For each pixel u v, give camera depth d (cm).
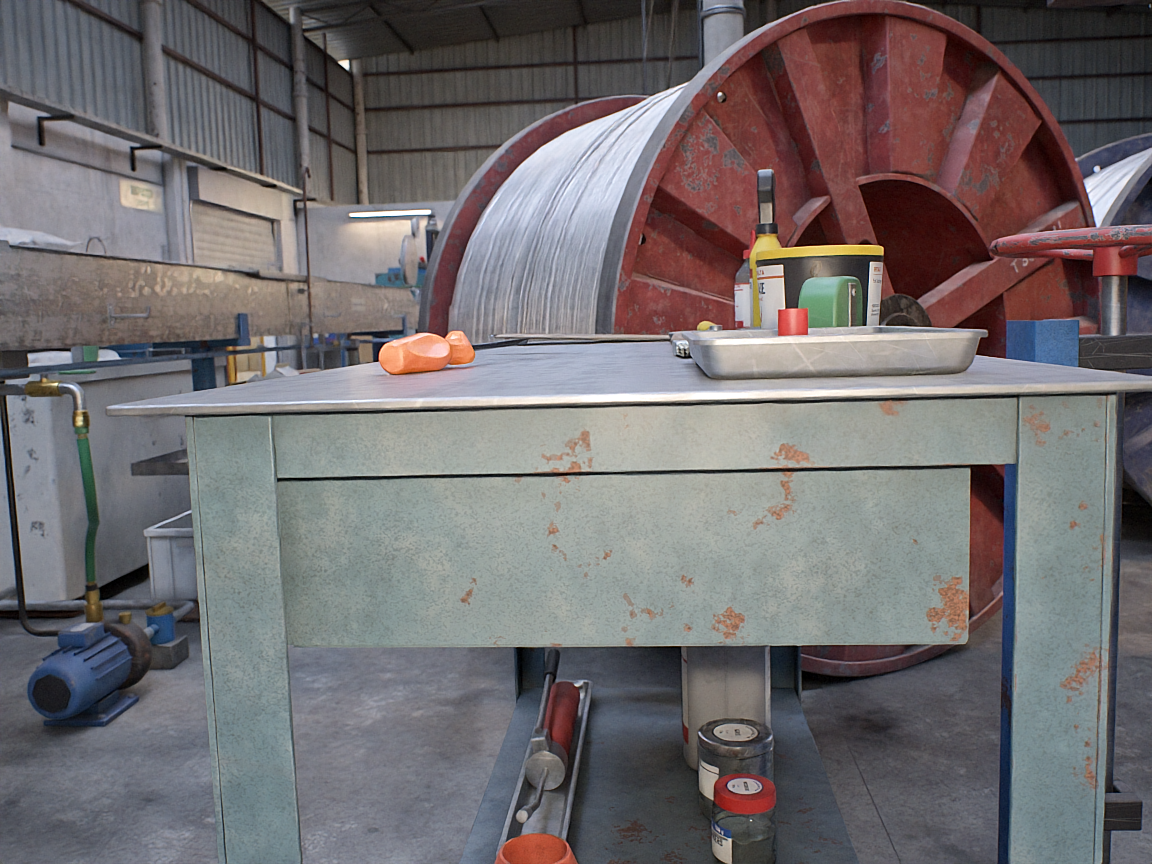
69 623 313.0
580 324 228.9
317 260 1453.3
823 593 60.0
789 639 60.5
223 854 59.5
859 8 227.5
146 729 227.4
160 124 1057.4
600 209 233.1
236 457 56.8
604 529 60.7
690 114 208.2
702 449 55.2
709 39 408.8
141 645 245.6
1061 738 54.8
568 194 252.4
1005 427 53.8
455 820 181.6
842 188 230.2
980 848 166.1
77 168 897.0
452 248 299.4
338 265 1451.6
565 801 140.3
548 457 55.9
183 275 271.6
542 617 61.6
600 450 55.6
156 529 335.0
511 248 269.9
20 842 177.6
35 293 205.9
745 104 223.0
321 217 1446.1
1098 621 54.0
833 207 229.8
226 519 57.3
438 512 61.4
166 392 381.6
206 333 284.9
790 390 51.0
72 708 222.3
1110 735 125.2
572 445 55.7
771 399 51.2
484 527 61.2
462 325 291.0
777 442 54.8
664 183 207.8
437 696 242.6
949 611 59.5
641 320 207.7
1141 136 423.1
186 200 1082.0
